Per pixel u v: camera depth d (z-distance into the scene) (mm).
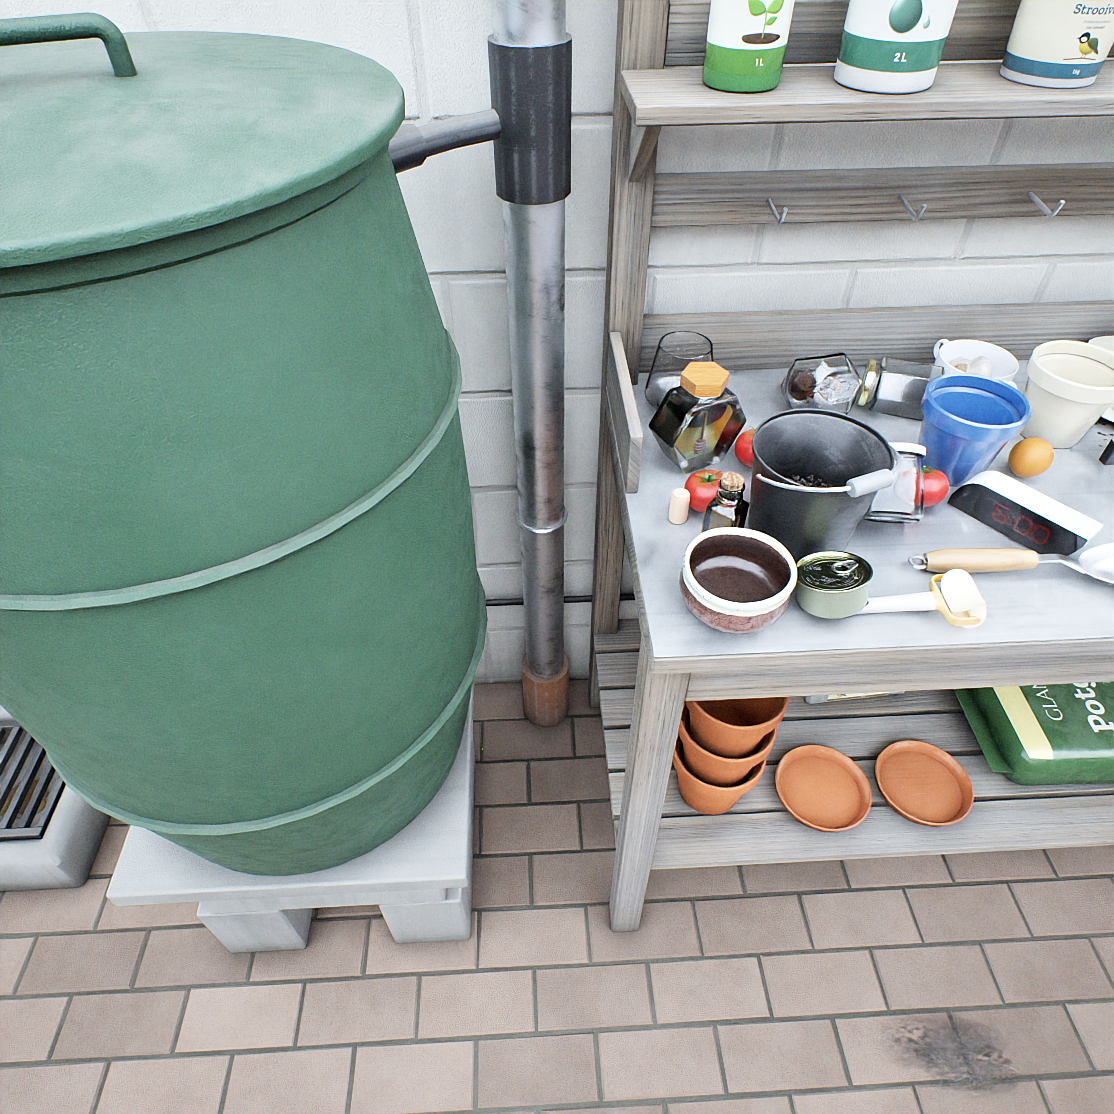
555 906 1445
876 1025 1301
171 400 514
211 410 532
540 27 792
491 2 869
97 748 729
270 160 497
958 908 1435
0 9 850
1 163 475
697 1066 1261
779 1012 1315
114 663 630
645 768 982
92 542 547
